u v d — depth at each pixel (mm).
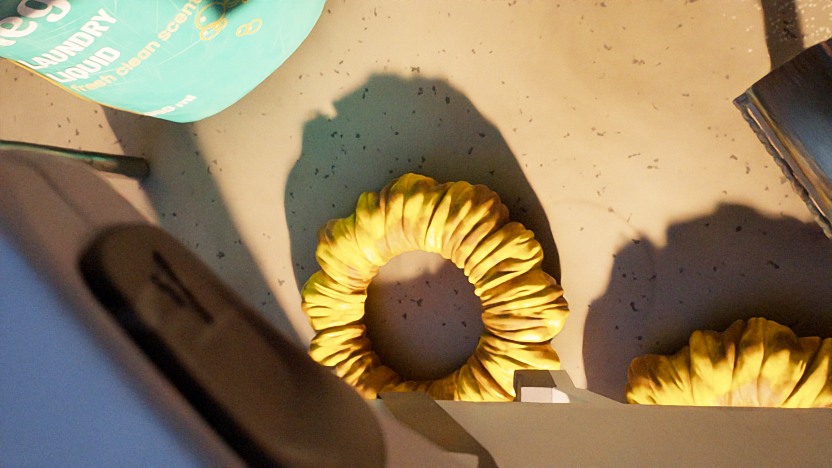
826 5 271
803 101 172
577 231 301
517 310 287
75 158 336
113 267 61
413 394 182
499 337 290
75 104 397
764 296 276
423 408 165
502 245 291
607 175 297
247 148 358
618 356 295
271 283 352
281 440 63
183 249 74
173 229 373
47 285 56
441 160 323
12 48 258
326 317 317
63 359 55
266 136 354
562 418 172
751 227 278
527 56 310
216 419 56
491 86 315
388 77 332
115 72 291
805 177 175
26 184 62
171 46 291
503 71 313
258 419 62
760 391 257
